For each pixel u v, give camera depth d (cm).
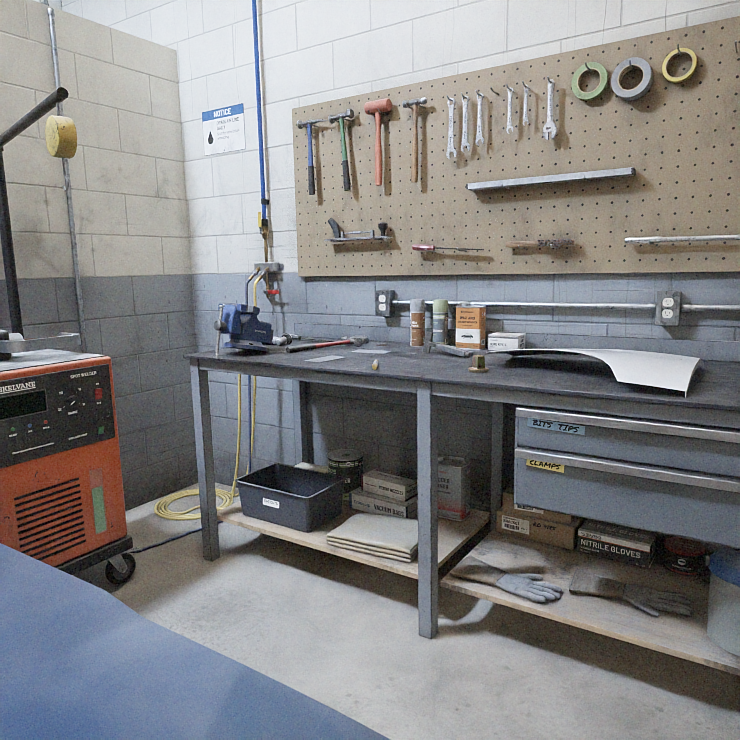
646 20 203.1
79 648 61.9
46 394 207.8
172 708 55.1
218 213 324.6
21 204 263.1
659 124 203.3
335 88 273.1
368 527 234.8
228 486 351.9
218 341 235.3
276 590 237.3
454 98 240.8
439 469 252.9
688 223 203.0
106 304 300.5
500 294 245.3
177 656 62.3
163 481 337.6
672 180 203.7
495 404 246.5
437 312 250.6
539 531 230.9
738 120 191.2
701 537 154.0
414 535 227.6
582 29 214.1
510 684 181.6
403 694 178.3
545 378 181.8
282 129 292.8
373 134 263.1
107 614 67.7
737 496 148.1
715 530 152.0
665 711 169.4
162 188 322.8
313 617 218.5
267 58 291.3
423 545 199.8
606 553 217.2
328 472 281.9
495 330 248.8
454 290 256.1
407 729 164.8
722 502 150.1
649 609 182.4
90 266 291.9
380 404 285.7
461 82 238.3
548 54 221.6
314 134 280.0
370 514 248.4
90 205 289.6
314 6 272.7
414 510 256.0
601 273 222.9
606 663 190.1
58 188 276.1
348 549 229.1
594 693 177.0
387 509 256.2
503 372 193.3
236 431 342.4
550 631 207.2
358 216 273.6
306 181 286.5
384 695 178.1
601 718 167.3
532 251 233.0
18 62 257.7
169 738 51.7
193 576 249.5
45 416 208.1
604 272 219.9
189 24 315.5
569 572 208.6
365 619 216.6
